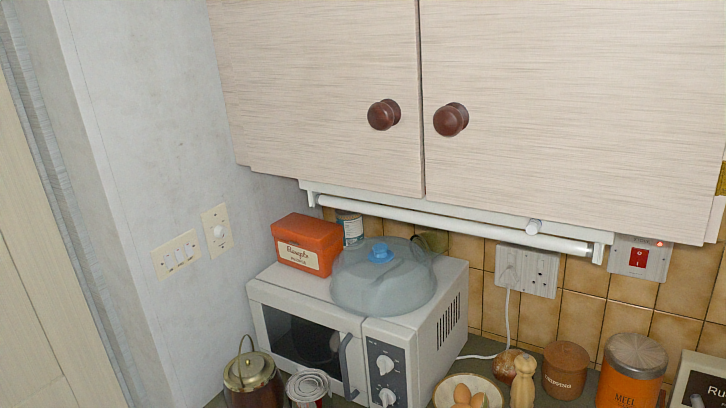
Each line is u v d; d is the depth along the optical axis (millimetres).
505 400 1125
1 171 892
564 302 1163
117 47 861
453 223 927
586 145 691
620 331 1112
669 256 963
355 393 1103
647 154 650
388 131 866
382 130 828
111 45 850
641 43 603
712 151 606
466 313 1256
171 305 1057
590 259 1085
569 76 667
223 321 1201
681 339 1039
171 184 1009
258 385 1056
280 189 1308
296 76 929
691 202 643
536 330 1238
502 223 853
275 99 982
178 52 971
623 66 625
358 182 949
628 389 979
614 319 1109
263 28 927
